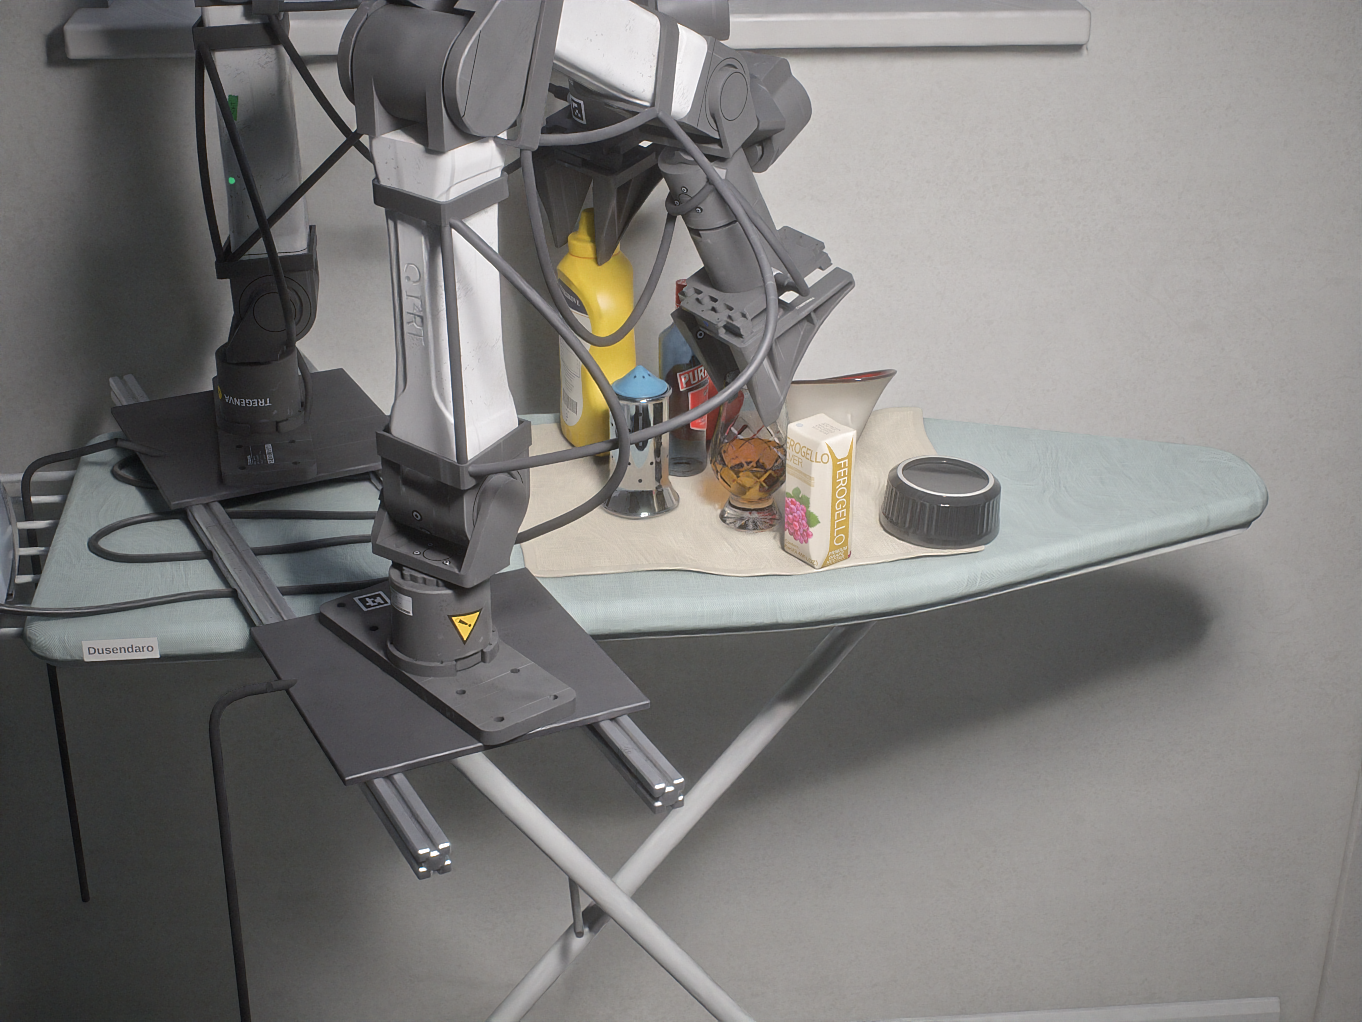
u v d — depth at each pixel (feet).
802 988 7.388
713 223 4.599
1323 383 6.512
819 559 4.826
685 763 6.919
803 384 5.203
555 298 4.070
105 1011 7.151
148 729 6.671
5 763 6.678
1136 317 6.352
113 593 4.725
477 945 7.172
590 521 5.070
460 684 4.146
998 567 4.911
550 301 6.153
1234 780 7.161
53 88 5.740
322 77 5.797
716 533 5.010
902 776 7.023
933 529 4.920
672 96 4.226
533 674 4.183
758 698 6.833
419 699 4.155
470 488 4.025
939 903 7.277
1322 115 6.119
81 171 5.850
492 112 3.719
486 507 4.056
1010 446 5.498
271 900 7.009
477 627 4.176
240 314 5.084
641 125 4.556
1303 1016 7.668
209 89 5.782
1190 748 7.083
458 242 3.846
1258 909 7.423
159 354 6.113
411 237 3.846
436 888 7.050
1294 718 7.069
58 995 7.103
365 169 5.924
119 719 6.645
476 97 3.672
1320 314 6.405
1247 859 7.318
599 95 4.289
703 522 5.069
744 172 4.578
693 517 5.093
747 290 4.712
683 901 7.170
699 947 7.264
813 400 5.247
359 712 4.109
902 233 6.161
